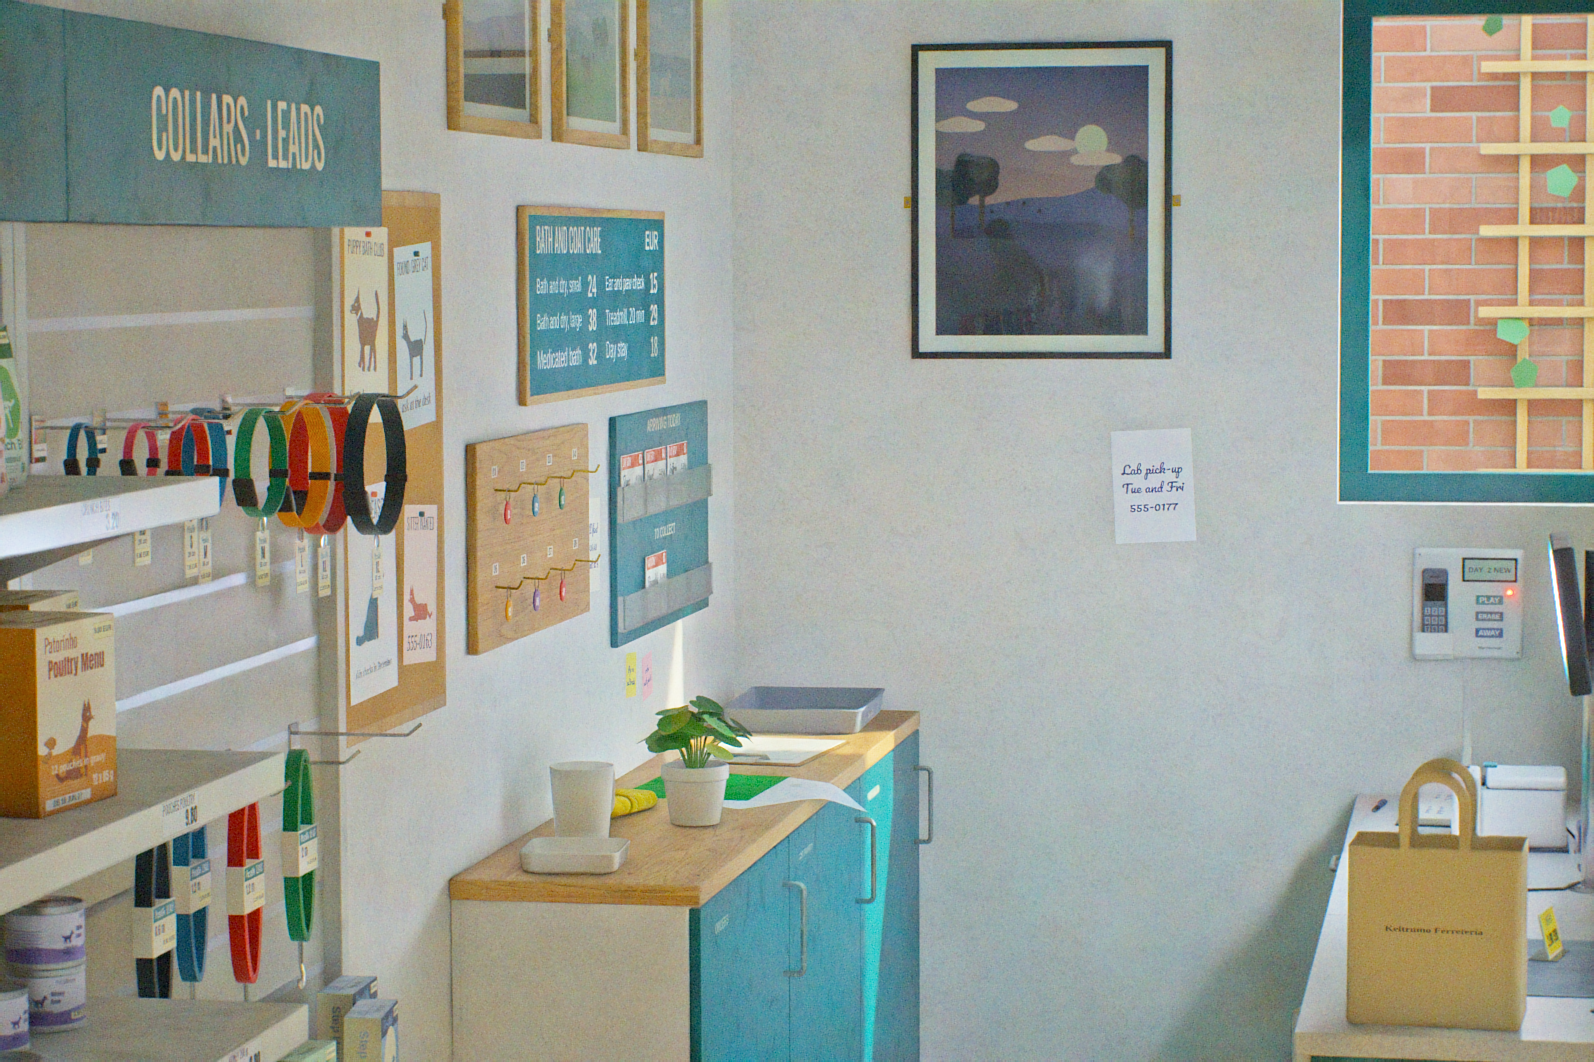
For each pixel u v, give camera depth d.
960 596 6.943
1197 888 6.901
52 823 3.042
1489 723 6.777
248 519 4.219
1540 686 6.755
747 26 6.936
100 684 3.161
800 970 5.655
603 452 5.989
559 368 5.638
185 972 3.899
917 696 6.973
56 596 3.337
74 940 3.365
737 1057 5.326
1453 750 6.793
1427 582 6.715
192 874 3.880
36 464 3.606
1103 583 6.891
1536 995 4.973
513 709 5.456
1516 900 4.740
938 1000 7.010
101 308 3.769
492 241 5.317
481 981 5.134
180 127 3.767
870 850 6.442
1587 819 5.774
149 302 3.903
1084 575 6.896
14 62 3.346
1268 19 6.755
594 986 5.104
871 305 6.933
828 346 6.954
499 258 5.355
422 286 4.895
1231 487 6.832
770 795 5.888
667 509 6.337
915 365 6.926
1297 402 6.798
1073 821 6.935
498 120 5.268
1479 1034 4.735
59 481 3.398
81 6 3.771
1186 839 6.898
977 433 6.913
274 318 4.301
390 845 4.856
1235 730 6.865
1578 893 5.766
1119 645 6.894
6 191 3.331
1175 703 6.882
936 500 6.938
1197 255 6.812
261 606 4.266
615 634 6.041
